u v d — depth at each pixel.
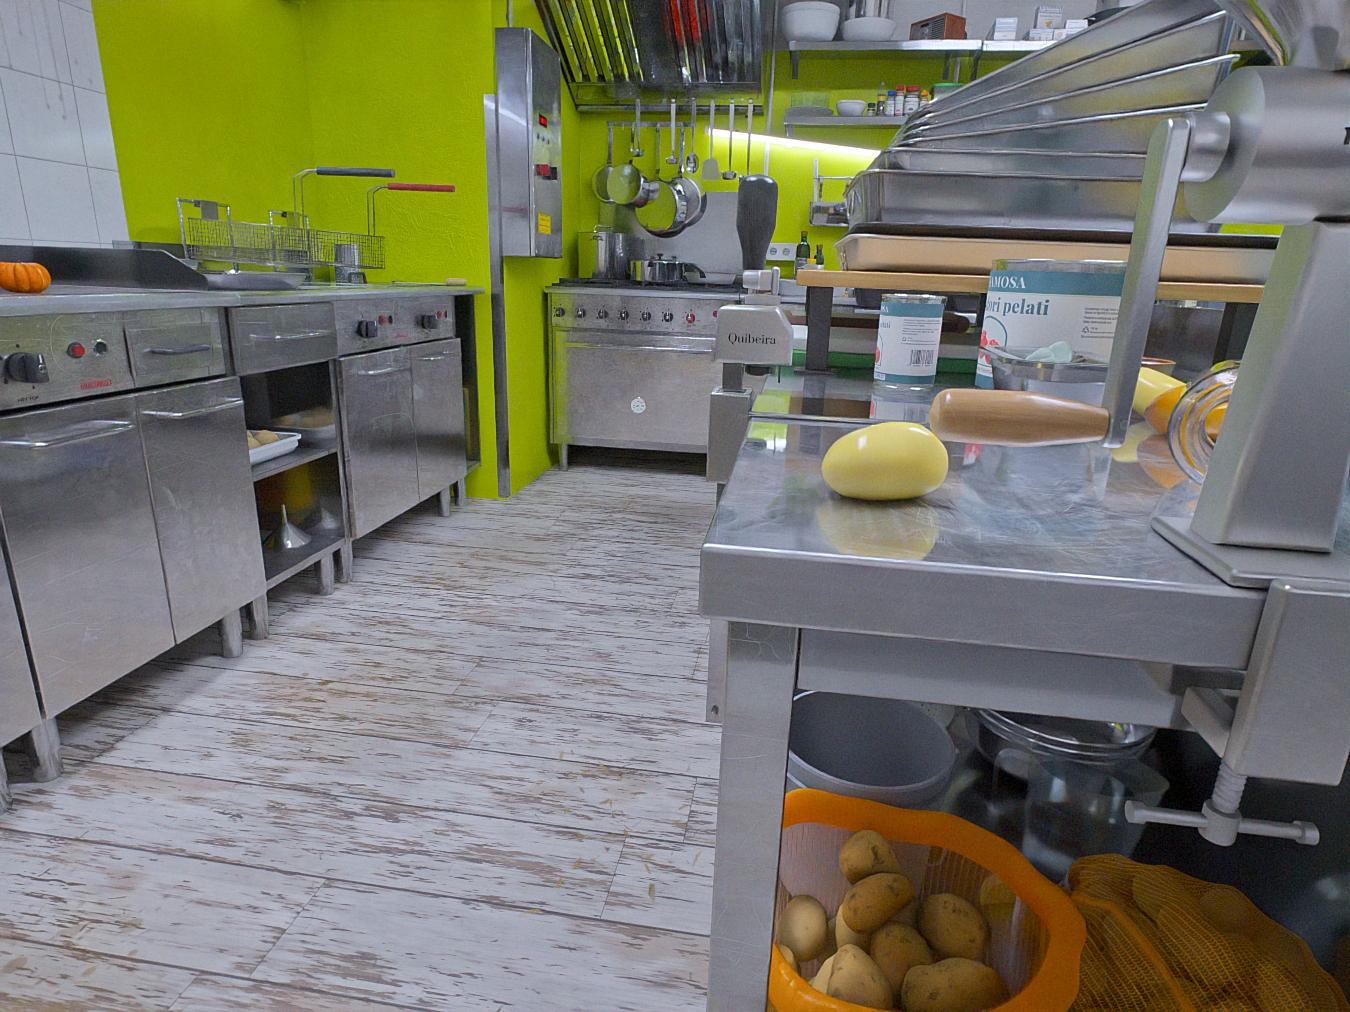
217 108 2.531
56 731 1.454
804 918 0.790
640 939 1.159
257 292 1.800
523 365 3.401
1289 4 0.303
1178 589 0.338
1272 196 0.315
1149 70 1.041
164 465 1.585
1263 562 0.344
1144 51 1.030
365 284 2.568
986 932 0.736
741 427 0.738
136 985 1.057
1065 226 1.114
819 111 3.571
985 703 0.417
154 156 2.303
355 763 1.542
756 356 0.714
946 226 1.030
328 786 1.472
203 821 1.369
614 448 4.371
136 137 2.237
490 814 1.413
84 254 1.737
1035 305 0.793
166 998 1.040
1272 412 0.343
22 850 1.288
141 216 2.273
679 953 1.138
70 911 1.172
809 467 0.523
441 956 1.119
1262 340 0.350
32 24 1.918
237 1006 1.033
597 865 1.301
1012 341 0.818
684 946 1.150
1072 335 0.784
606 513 3.193
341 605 2.249
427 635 2.086
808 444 0.595
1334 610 0.317
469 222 3.020
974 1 3.551
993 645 0.358
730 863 0.468
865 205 1.149
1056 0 3.502
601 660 1.986
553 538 2.873
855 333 1.259
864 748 1.110
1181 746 1.159
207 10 2.459
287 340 1.872
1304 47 0.310
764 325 0.705
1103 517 0.433
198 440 1.670
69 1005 1.026
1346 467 0.346
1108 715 0.409
